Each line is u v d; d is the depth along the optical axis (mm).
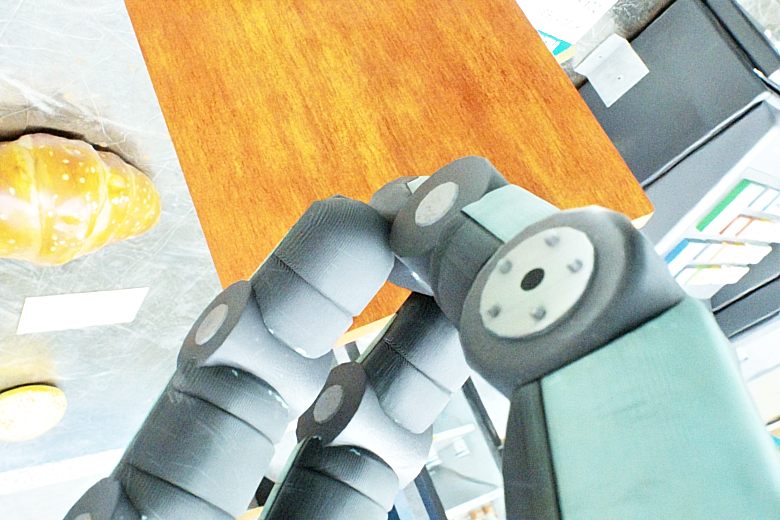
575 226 83
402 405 131
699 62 474
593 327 70
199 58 258
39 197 340
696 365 67
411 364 132
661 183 498
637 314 71
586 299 73
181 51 259
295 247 119
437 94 254
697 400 63
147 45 259
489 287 86
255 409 112
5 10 289
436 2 273
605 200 236
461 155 242
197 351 118
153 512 101
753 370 4830
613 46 510
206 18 266
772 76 456
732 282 717
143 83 356
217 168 237
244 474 110
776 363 4725
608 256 75
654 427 60
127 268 508
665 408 62
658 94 495
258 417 112
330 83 254
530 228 89
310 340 119
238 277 220
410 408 131
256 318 116
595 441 62
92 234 370
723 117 463
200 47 260
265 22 266
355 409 127
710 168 473
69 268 477
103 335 588
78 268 482
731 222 532
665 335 69
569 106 253
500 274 86
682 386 64
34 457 784
